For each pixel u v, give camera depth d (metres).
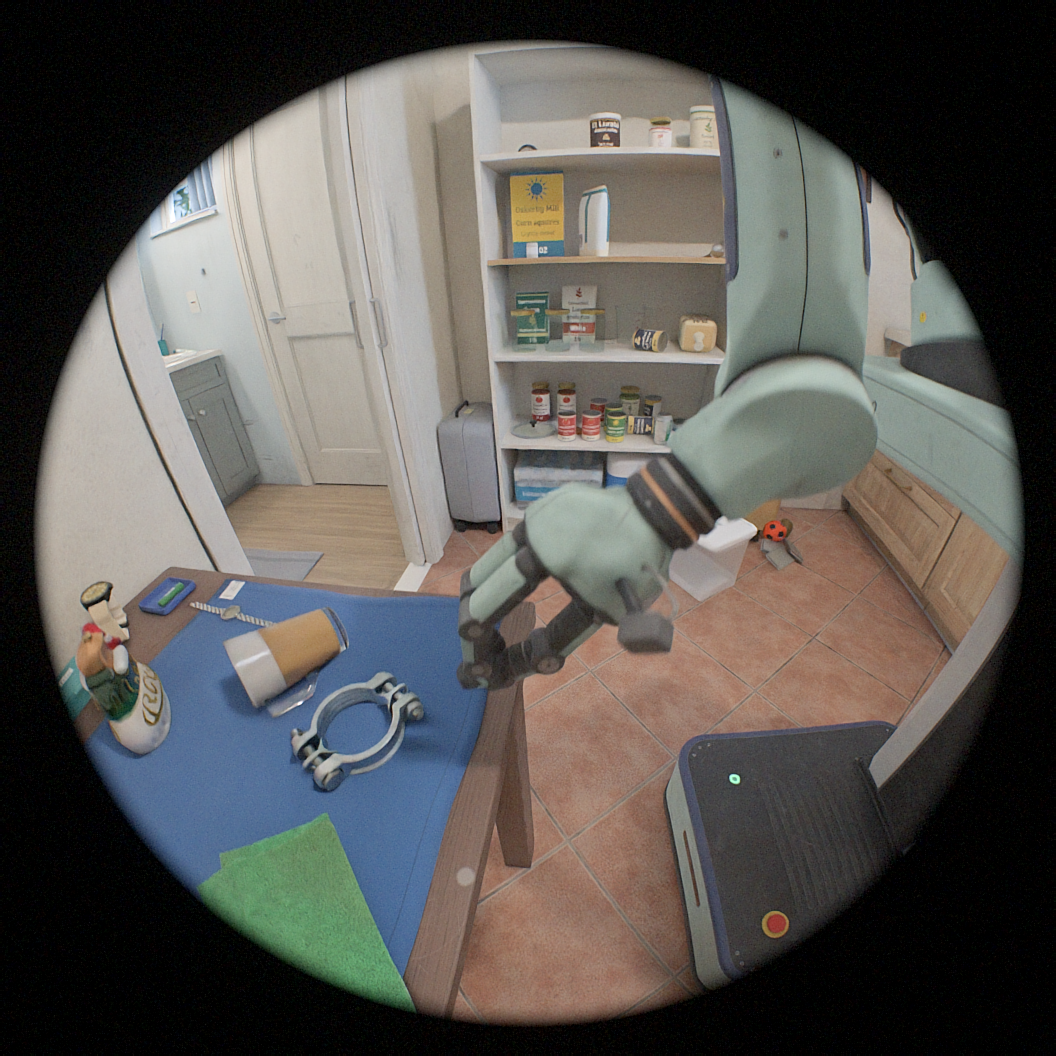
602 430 1.868
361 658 0.462
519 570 0.262
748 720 1.175
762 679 1.288
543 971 0.721
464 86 1.371
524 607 0.522
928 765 0.599
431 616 0.514
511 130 1.438
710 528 0.251
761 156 0.172
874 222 1.390
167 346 2.163
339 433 2.334
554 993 0.682
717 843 0.700
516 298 1.677
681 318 1.637
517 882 0.870
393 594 0.551
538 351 1.635
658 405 1.869
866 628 1.427
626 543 0.250
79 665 0.309
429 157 1.459
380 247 1.195
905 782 0.649
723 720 1.181
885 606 1.509
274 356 2.119
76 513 0.481
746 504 0.237
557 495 0.260
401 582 1.742
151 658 0.461
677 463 0.249
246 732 0.384
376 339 1.326
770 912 0.590
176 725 0.386
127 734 0.332
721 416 0.231
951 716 0.565
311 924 0.233
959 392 0.344
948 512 1.298
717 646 1.410
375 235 1.170
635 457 1.809
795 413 0.208
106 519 0.529
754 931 0.570
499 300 1.617
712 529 0.254
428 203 1.504
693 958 0.658
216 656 0.464
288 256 1.836
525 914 0.816
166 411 0.603
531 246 1.456
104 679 0.318
